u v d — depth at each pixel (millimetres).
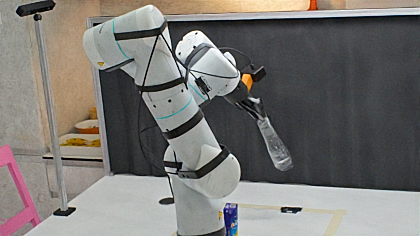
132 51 1619
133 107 2821
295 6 3284
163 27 1617
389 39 2417
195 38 2014
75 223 2479
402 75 2437
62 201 2556
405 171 2525
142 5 3542
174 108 1661
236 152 2729
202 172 1721
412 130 2482
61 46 3290
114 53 1623
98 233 2383
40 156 3206
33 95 3110
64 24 3310
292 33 2532
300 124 2614
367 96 2504
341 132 2565
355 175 2589
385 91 2468
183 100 1668
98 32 1628
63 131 3320
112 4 3596
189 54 1991
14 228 2919
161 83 1630
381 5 3146
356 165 2575
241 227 2342
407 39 2402
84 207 2615
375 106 2502
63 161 3171
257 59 2602
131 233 2363
